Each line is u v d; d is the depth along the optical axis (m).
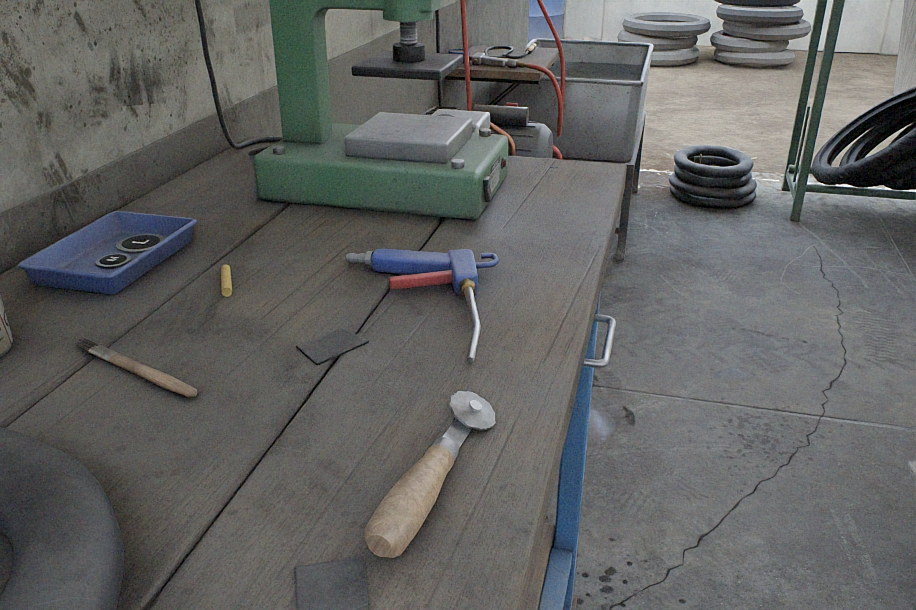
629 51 3.395
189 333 0.727
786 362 2.333
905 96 3.388
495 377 0.661
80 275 0.783
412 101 2.175
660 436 2.018
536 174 1.132
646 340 2.447
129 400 0.632
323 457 0.568
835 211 3.427
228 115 1.273
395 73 0.950
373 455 0.570
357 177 0.983
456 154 1.010
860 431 2.035
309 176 0.999
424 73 0.941
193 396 0.629
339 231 0.944
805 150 3.191
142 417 0.611
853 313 2.602
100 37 0.970
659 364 2.324
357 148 0.994
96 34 0.962
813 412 2.110
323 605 0.448
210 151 1.234
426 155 0.975
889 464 1.918
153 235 0.921
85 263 0.859
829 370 2.294
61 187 0.936
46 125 0.902
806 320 2.560
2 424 0.605
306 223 0.967
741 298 2.698
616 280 2.824
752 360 2.343
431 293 0.799
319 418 0.610
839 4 2.941
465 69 2.348
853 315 2.590
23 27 0.854
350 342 0.708
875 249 3.065
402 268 0.829
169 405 0.625
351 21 1.706
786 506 1.788
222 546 0.491
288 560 0.481
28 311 0.765
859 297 2.704
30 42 0.866
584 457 1.353
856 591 1.571
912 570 1.620
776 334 2.480
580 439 1.335
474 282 0.787
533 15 6.542
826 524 1.737
